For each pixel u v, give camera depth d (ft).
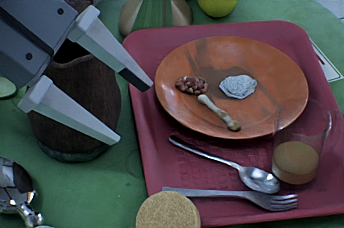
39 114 3.799
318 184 3.944
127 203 3.835
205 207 3.816
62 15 2.705
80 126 2.722
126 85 4.397
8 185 3.748
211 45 4.529
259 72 4.458
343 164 4.025
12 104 4.255
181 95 4.297
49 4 2.692
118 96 3.917
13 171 3.810
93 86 3.717
